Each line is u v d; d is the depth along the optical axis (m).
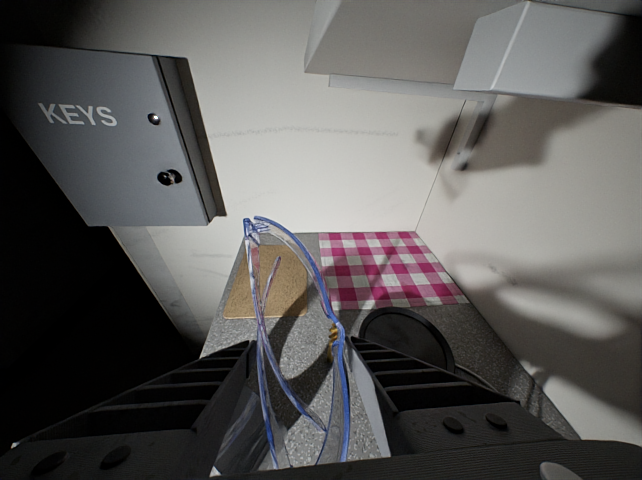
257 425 0.231
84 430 0.057
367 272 0.592
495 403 0.061
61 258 1.287
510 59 0.064
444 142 0.604
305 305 0.488
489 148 0.478
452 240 0.598
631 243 0.275
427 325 0.449
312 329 0.444
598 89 0.072
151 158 0.467
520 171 0.412
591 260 0.313
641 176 0.266
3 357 1.030
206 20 0.412
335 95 0.508
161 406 0.060
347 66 0.256
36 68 0.364
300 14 0.421
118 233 0.667
